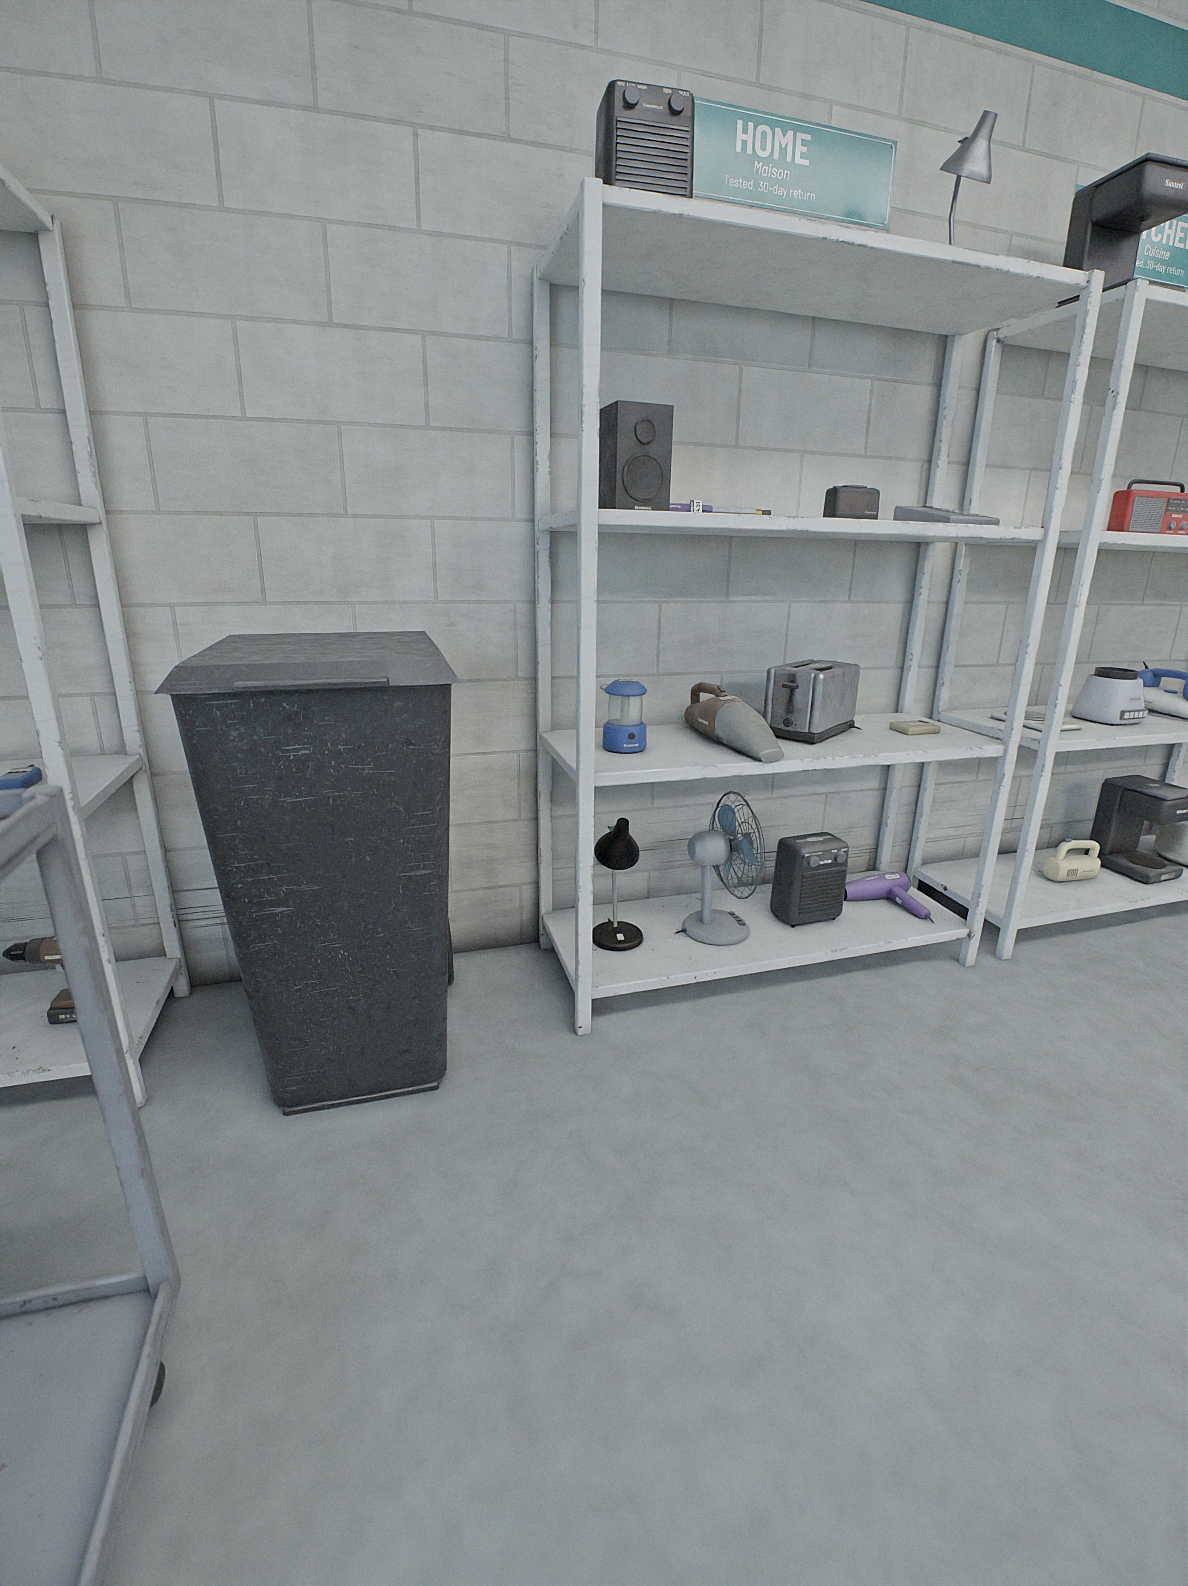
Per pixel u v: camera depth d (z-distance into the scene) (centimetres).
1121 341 162.3
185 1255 117.6
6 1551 68.0
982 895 200.5
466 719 191.3
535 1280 115.3
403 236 154.9
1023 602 231.0
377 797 129.6
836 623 213.9
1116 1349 104.6
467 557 179.1
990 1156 140.6
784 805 228.3
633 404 147.8
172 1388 98.1
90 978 79.1
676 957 188.4
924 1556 81.8
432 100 148.7
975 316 177.7
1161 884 234.7
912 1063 167.1
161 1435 92.4
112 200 139.0
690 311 176.2
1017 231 193.2
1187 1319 108.7
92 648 161.8
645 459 151.9
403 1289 113.3
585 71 154.7
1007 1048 172.5
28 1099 150.4
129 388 149.3
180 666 114.7
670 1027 179.3
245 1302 110.4
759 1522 85.2
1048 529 170.5
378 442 165.8
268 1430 93.6
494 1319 109.0
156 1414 94.8
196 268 146.3
